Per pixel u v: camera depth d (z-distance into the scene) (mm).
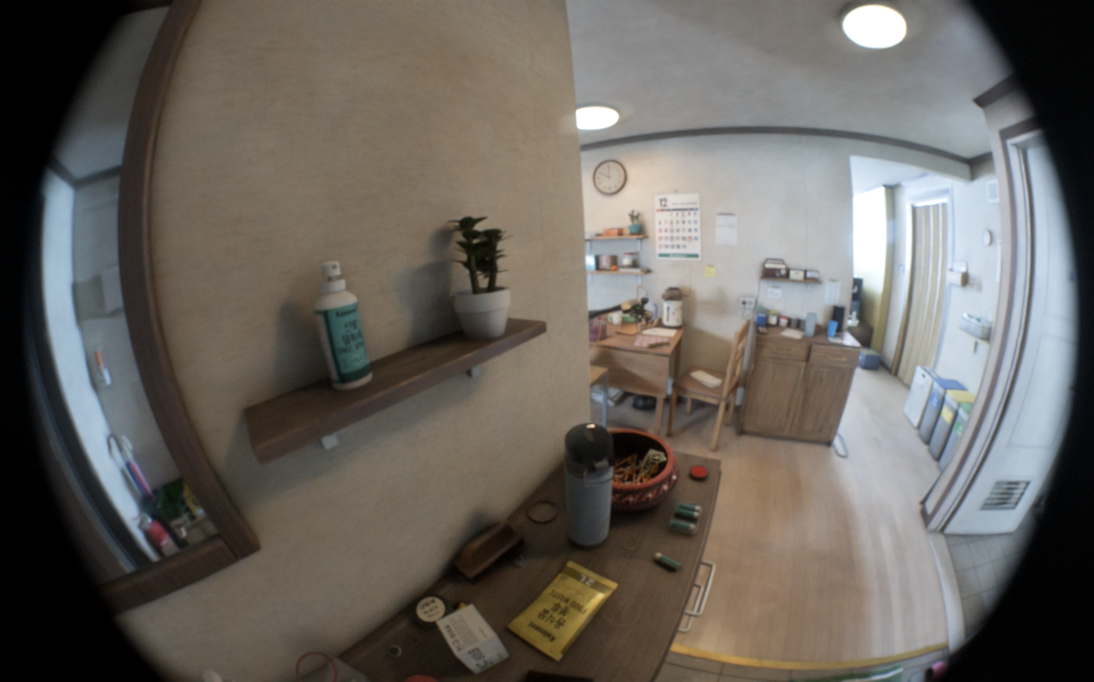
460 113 393
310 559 236
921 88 413
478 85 410
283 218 224
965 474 406
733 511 1316
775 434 1827
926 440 1073
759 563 951
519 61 478
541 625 323
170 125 90
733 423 2129
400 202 341
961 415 704
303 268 252
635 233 2327
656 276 2449
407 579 360
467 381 470
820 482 1291
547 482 682
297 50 175
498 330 397
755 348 1797
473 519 494
